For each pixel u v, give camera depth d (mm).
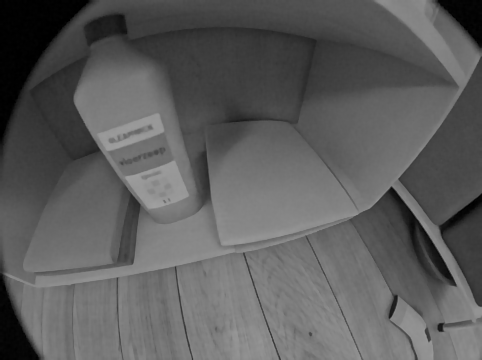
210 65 274
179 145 156
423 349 177
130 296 227
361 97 242
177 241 221
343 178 342
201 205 255
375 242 349
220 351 201
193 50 234
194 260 219
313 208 241
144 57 78
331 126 350
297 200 249
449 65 63
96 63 57
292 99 410
